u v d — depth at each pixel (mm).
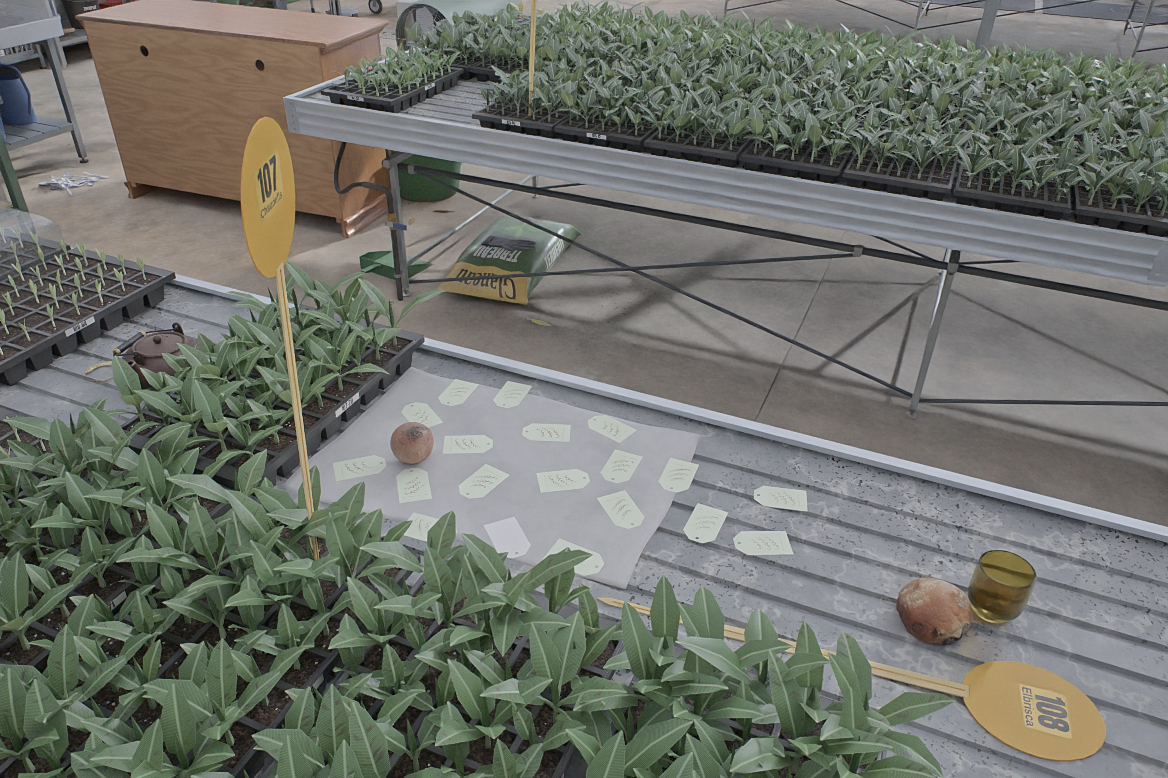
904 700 997
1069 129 2810
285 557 1220
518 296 3747
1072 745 1113
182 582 1165
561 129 2976
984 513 1480
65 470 1354
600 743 986
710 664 1034
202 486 1284
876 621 1280
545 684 996
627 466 1566
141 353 1687
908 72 3383
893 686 1186
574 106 3010
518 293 3748
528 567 1357
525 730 993
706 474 1552
